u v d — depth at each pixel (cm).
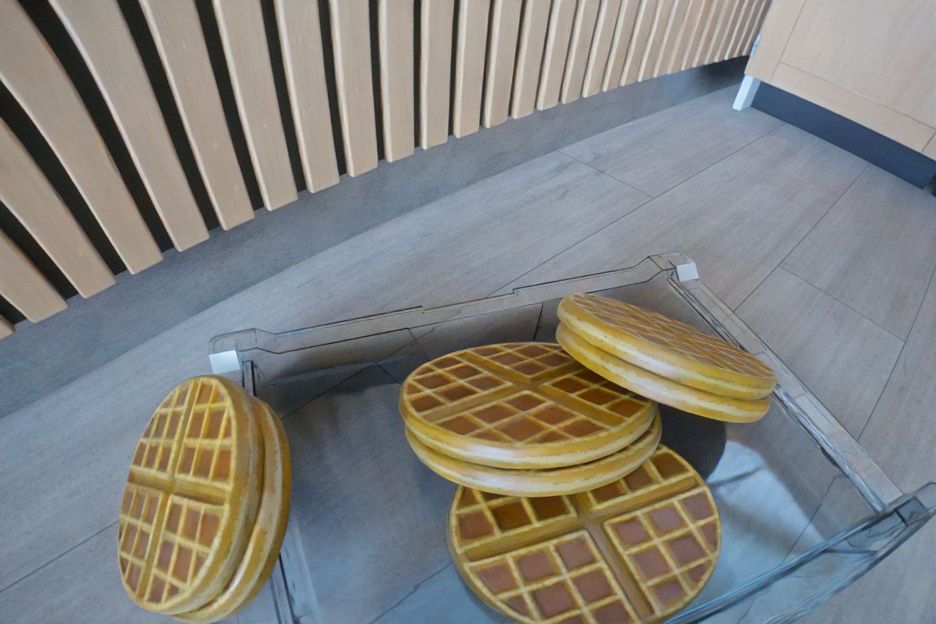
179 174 35.8
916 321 57.6
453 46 48.3
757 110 98.7
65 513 32.6
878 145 85.7
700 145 82.8
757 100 97.5
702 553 30.3
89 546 31.3
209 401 29.4
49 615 28.0
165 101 32.1
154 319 44.3
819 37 76.0
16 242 30.1
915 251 68.9
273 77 37.3
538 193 67.4
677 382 32.3
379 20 39.6
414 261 56.3
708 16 77.1
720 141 85.0
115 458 36.5
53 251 31.5
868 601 33.6
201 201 40.3
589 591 28.2
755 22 90.7
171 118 33.4
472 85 52.4
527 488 29.1
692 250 62.2
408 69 45.1
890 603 33.5
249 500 24.5
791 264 62.6
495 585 28.3
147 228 36.7
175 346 45.2
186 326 47.0
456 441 29.9
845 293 59.8
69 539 31.4
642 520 32.0
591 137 80.2
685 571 29.2
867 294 60.2
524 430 31.0
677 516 32.4
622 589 28.4
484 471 29.5
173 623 28.7
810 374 50.1
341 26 36.9
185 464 28.4
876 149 86.5
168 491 28.7
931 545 37.1
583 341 36.0
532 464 29.2
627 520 32.1
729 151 82.7
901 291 61.5
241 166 41.1
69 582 29.4
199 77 31.7
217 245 44.9
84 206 32.5
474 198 65.4
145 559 26.2
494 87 55.0
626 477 34.7
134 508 30.2
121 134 30.8
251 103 36.3
